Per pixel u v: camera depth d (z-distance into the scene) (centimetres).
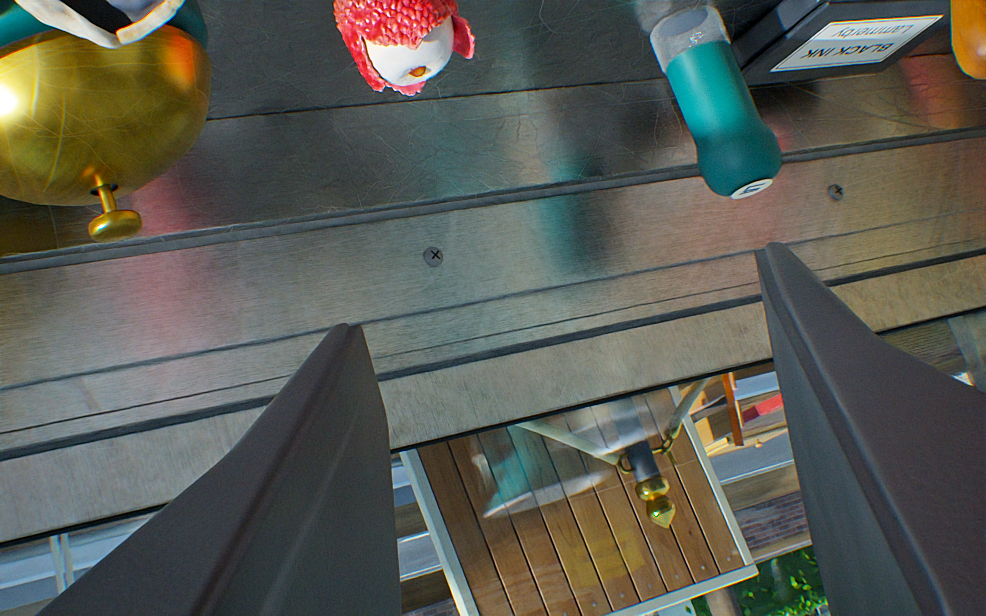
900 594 8.9
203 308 49.9
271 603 11.1
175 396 48.6
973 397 10.3
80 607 10.4
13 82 38.8
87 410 47.0
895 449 9.9
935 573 8.4
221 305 50.3
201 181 50.8
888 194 68.8
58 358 46.9
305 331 51.5
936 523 8.9
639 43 58.8
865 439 10.1
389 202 54.2
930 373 10.8
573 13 53.8
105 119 39.7
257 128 52.7
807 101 67.3
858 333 11.8
